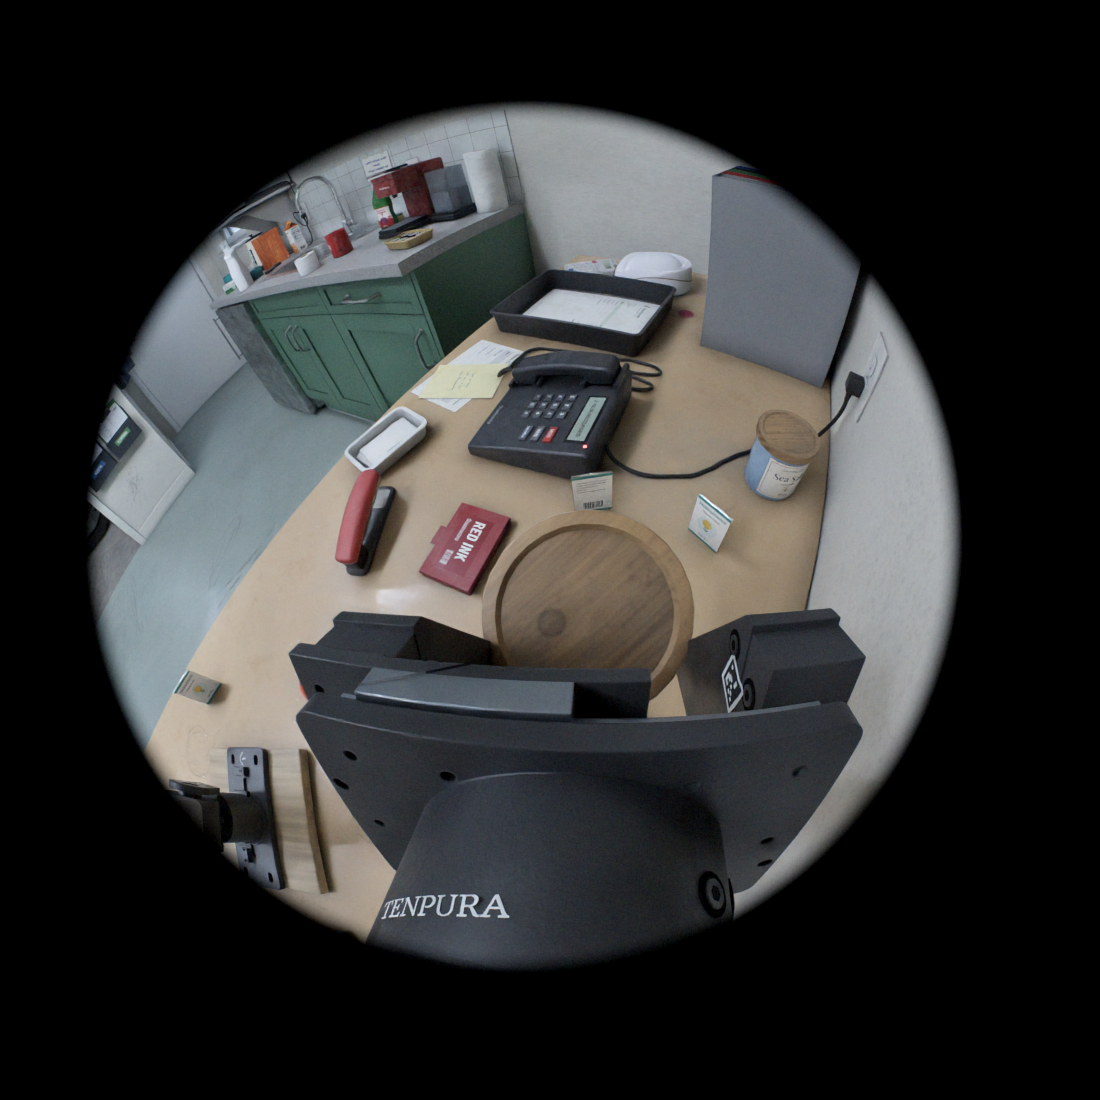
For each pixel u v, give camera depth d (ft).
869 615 0.721
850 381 1.160
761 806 0.166
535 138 2.486
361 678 0.246
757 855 0.187
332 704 0.203
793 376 1.871
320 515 1.894
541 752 0.170
